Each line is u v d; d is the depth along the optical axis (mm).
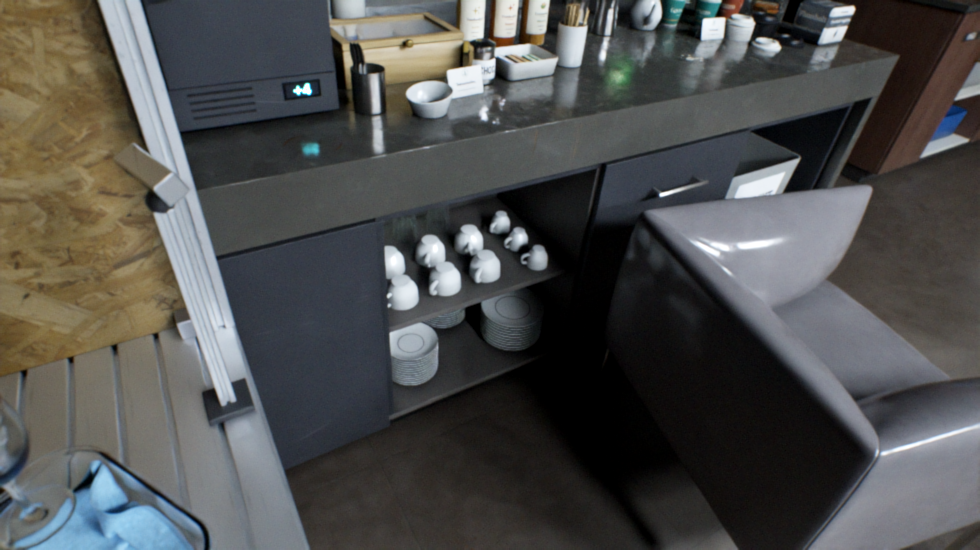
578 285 1632
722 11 1918
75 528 640
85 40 651
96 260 796
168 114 702
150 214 797
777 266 1337
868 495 857
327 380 1306
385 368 1387
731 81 1471
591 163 1319
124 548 629
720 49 1705
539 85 1362
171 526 640
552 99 1293
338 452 1572
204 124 1028
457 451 1597
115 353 882
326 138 1061
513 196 1792
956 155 3472
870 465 816
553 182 1582
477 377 1665
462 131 1123
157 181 546
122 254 809
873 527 960
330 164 981
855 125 1899
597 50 1622
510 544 1396
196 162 957
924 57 2676
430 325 1802
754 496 1035
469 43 1302
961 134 3451
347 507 1447
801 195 1407
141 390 814
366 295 1220
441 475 1535
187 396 810
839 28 1799
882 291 2320
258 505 688
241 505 699
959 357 2033
